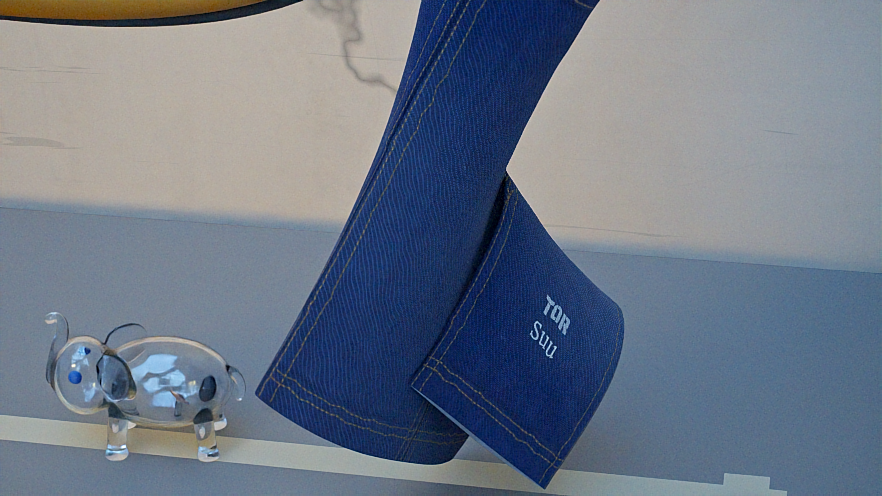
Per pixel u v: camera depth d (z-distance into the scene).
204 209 1.490
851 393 1.224
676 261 1.361
